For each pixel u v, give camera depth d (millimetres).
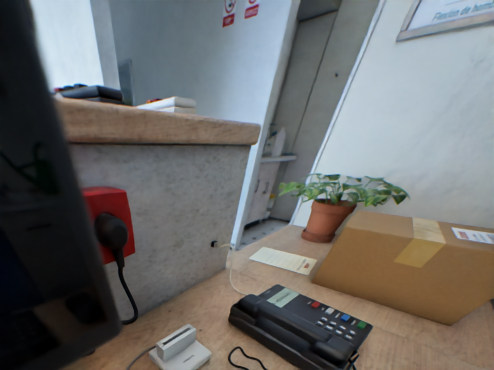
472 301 380
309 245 754
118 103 262
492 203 579
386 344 379
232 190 436
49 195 71
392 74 583
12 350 90
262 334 356
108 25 1163
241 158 403
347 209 671
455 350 369
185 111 310
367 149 686
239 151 388
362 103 645
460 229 423
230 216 484
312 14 2293
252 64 1603
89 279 99
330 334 299
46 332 98
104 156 233
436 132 582
